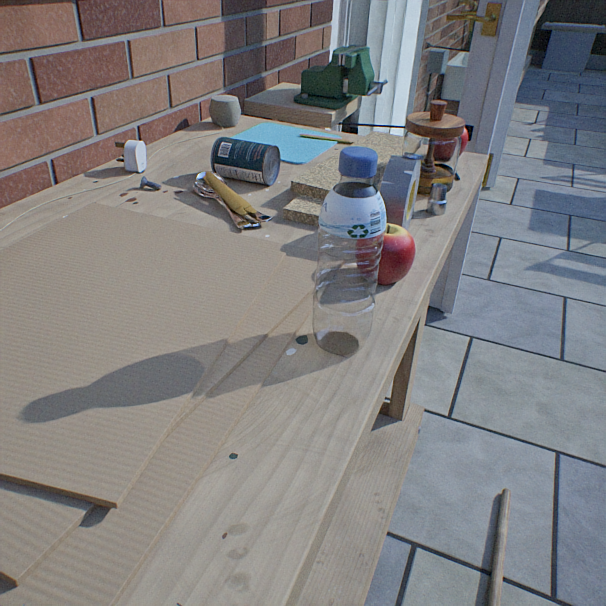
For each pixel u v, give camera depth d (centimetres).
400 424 140.9
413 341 129.7
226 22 131.9
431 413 177.8
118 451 44.7
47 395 49.5
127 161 98.7
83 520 41.0
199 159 107.9
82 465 43.4
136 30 105.0
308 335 62.2
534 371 198.1
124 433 46.3
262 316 62.4
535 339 214.2
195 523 42.1
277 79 163.2
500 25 173.3
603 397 188.8
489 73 180.3
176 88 119.9
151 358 54.3
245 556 40.1
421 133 93.0
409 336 66.9
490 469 160.3
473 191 103.3
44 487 42.0
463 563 136.2
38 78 87.6
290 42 165.3
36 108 89.0
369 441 135.6
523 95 556.3
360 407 53.1
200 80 127.4
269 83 159.2
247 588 38.3
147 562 39.5
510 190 342.5
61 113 93.1
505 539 139.5
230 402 51.8
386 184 76.8
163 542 40.7
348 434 50.2
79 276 66.2
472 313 226.8
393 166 77.6
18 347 54.8
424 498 150.8
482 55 179.0
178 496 43.1
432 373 193.9
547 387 191.4
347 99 147.5
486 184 341.5
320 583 106.0
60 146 94.5
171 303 62.4
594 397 188.5
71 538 40.0
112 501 40.9
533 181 357.2
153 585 38.2
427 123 93.6
